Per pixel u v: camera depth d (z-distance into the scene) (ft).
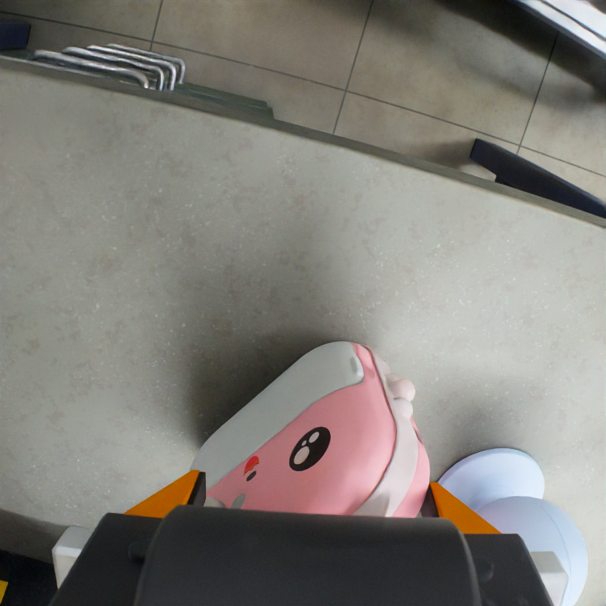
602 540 1.057
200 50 3.222
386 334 0.843
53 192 0.728
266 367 0.848
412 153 3.547
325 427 0.630
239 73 3.291
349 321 0.830
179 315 0.807
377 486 0.574
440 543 0.270
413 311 0.832
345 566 0.255
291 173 0.745
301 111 3.403
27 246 0.752
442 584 0.247
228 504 0.660
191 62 3.244
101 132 0.705
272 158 0.736
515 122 3.513
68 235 0.751
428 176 0.760
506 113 3.488
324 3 3.173
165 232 0.761
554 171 3.651
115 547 0.365
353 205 0.767
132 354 0.824
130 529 0.386
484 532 0.521
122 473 0.902
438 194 0.770
